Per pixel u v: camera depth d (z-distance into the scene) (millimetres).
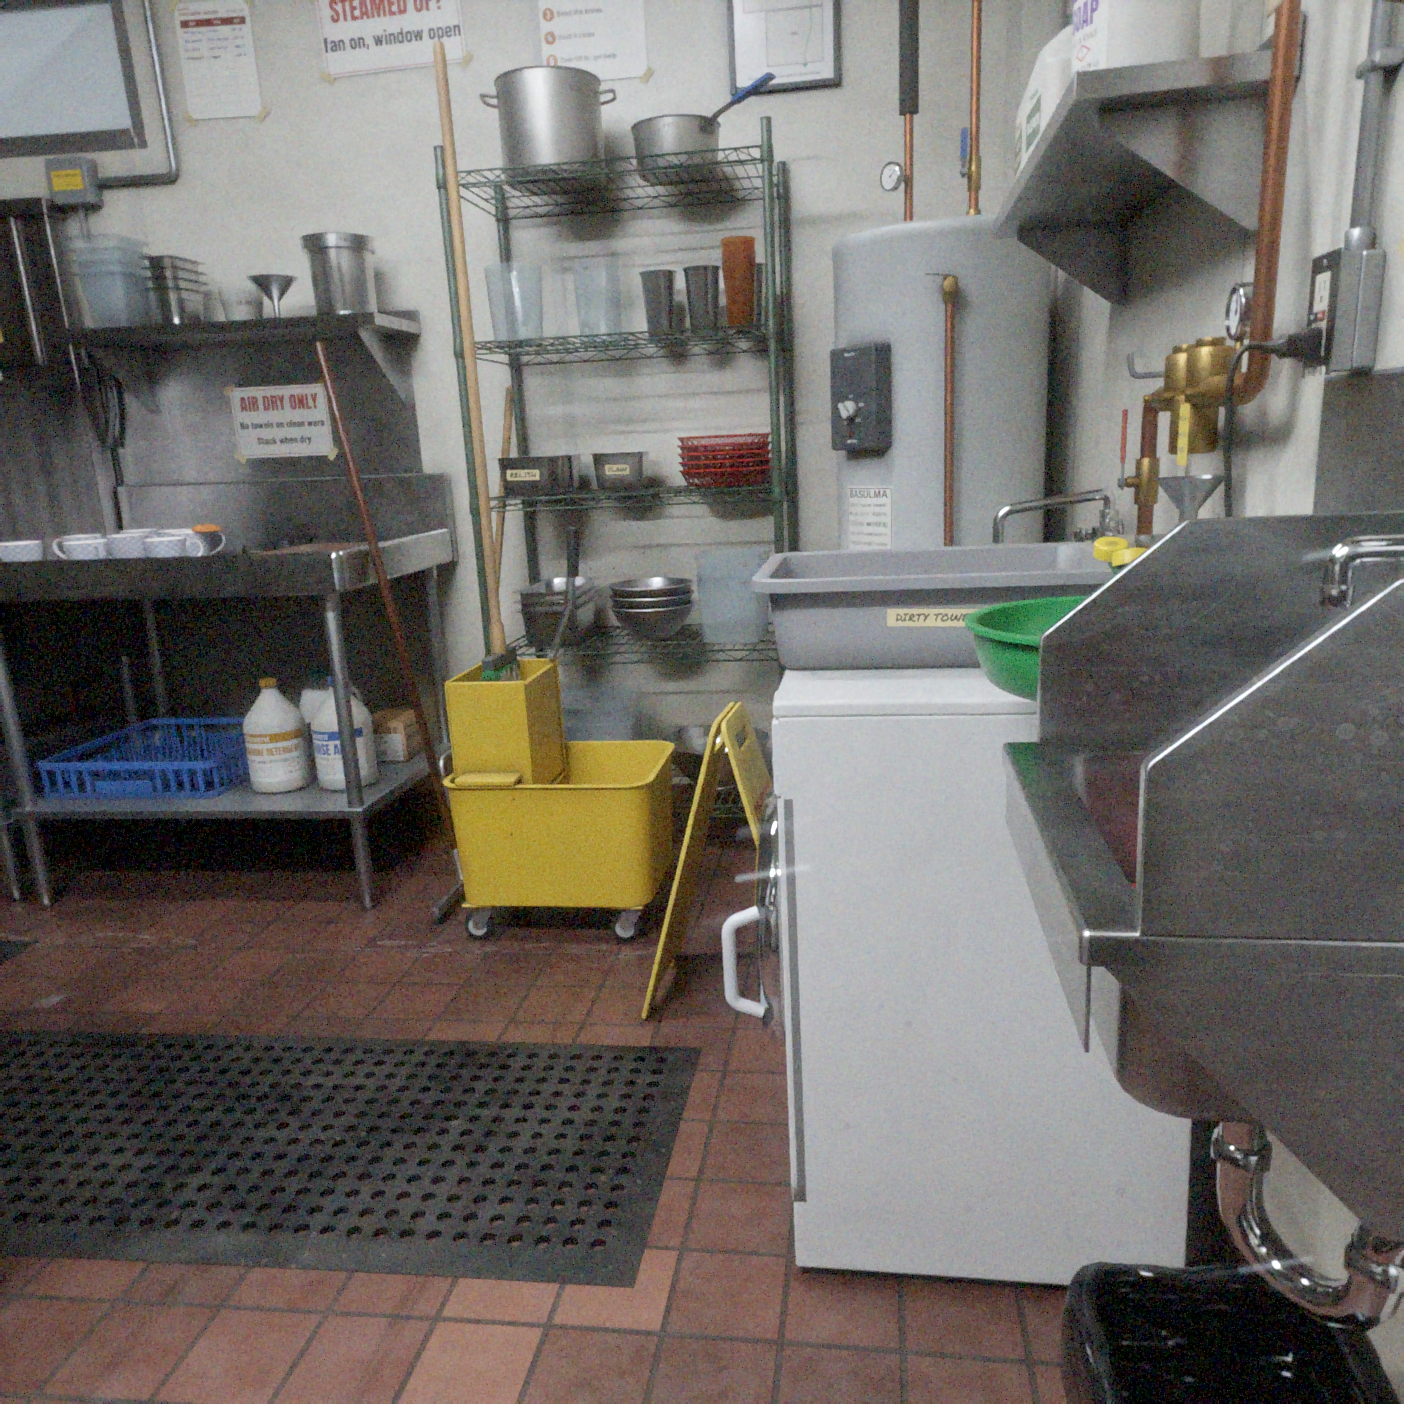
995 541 2119
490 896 2609
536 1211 1696
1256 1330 1006
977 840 1369
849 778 1373
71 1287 1617
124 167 3211
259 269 3227
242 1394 1416
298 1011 2373
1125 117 1354
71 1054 2229
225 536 3402
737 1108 1948
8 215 3196
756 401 3118
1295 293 1278
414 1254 1626
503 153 2772
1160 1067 670
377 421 3283
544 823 2537
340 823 3584
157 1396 1422
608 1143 1869
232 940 2745
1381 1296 748
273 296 3016
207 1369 1457
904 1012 1438
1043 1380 1375
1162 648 947
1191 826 590
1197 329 1661
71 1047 2256
